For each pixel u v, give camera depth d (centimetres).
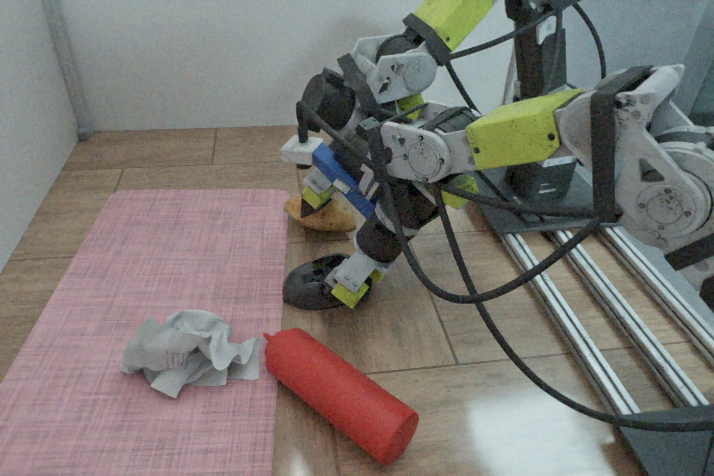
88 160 94.3
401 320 65.0
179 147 99.5
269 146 101.2
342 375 51.0
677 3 261.1
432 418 54.0
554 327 65.0
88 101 100.2
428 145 47.3
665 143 37.6
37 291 66.9
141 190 86.6
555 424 53.9
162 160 95.3
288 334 55.0
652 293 69.9
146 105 102.3
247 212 82.6
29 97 80.8
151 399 54.4
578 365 60.3
